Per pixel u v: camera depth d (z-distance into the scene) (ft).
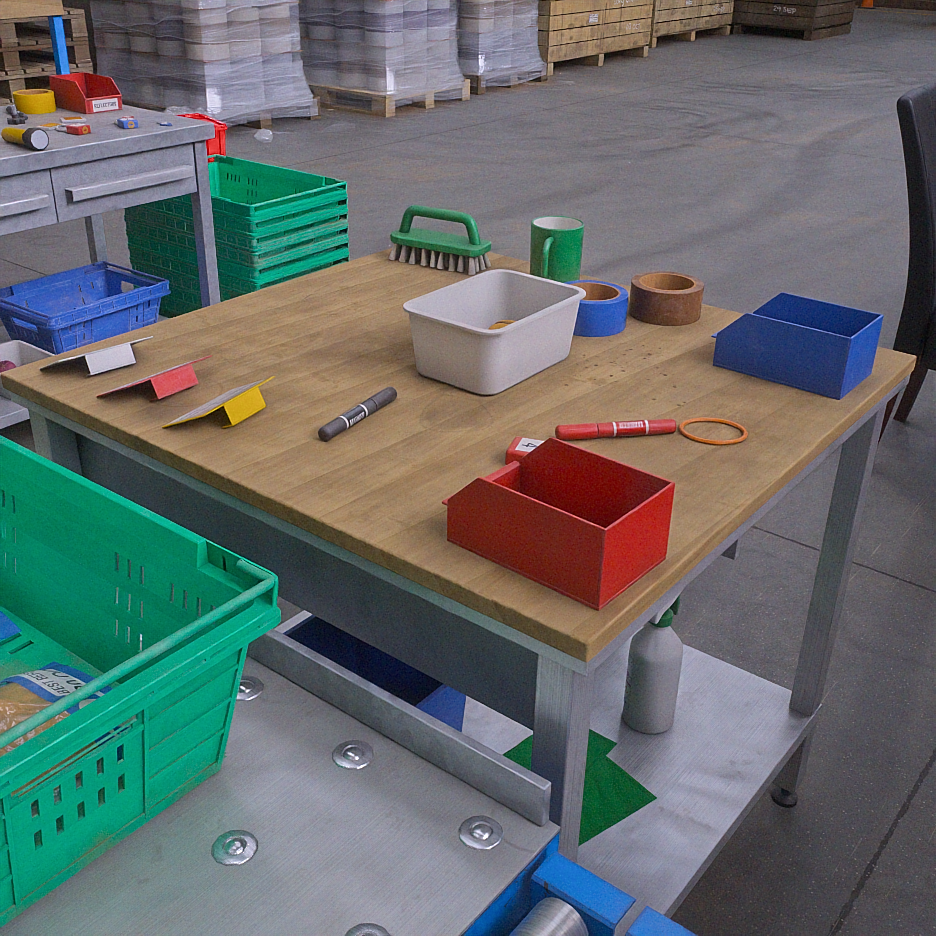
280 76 22.756
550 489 3.412
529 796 3.064
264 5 22.211
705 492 3.589
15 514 3.708
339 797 3.170
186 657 2.789
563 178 19.189
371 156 20.494
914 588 7.819
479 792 3.199
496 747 5.319
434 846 3.013
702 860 4.716
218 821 3.078
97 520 3.416
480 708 5.573
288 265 10.492
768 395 4.311
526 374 4.366
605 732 5.431
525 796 3.075
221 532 4.114
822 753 6.274
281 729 3.423
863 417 4.357
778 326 4.329
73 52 20.600
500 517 3.094
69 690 3.260
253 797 3.163
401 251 5.769
